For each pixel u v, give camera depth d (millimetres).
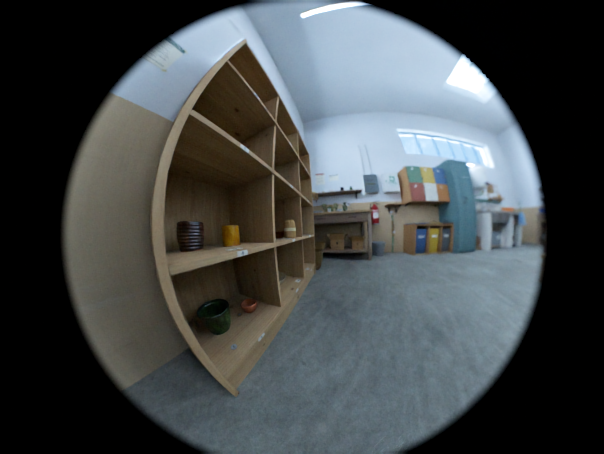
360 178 1986
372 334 364
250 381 181
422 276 749
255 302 467
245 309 401
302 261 853
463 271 530
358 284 888
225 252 247
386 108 1406
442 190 1131
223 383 114
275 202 902
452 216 1082
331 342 367
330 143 2111
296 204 839
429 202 1339
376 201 1832
